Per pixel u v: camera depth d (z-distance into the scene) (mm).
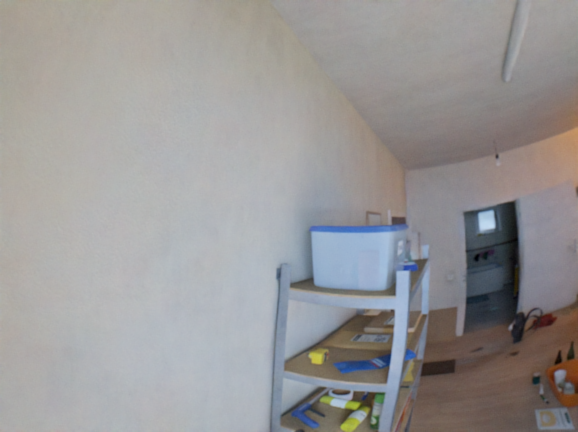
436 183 3284
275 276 625
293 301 634
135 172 409
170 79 566
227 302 432
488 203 2741
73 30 375
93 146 350
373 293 525
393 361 303
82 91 364
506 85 1583
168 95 548
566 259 1456
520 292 1599
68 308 117
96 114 377
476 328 1550
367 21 1171
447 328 1649
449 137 2378
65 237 218
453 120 2028
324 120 1316
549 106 1922
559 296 1088
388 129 2168
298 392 319
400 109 1848
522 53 1305
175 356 204
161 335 230
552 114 2094
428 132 2240
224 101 715
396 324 405
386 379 261
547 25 1121
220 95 707
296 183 920
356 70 1469
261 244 639
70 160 299
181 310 319
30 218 176
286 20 1194
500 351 729
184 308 329
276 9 1146
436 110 1864
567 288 1095
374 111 1881
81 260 217
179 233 434
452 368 764
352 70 1471
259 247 627
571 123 2447
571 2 990
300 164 988
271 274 615
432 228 2879
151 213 400
